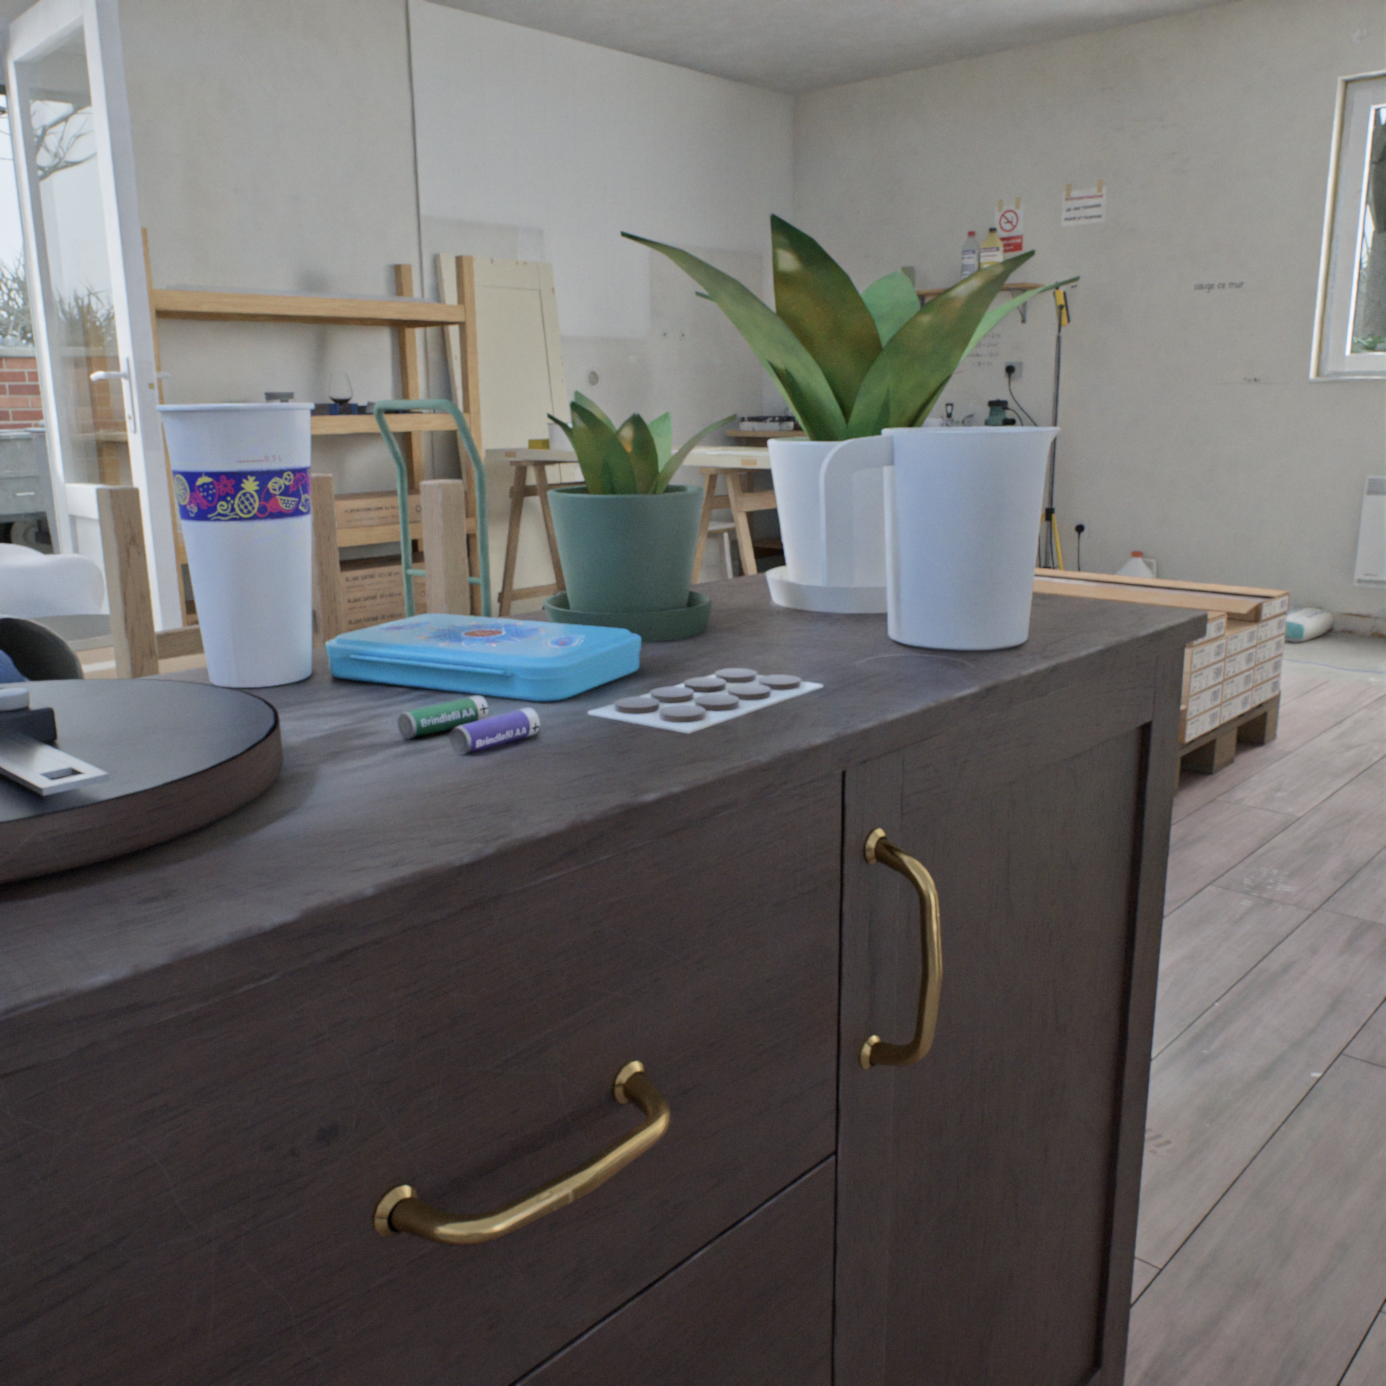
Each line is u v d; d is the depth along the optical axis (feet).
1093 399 18.796
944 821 2.545
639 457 2.882
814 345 3.188
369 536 15.044
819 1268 2.402
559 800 1.779
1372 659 15.317
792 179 21.758
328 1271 1.551
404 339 16.502
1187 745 10.115
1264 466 17.294
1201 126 17.068
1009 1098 2.965
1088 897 3.124
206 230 14.521
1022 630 2.813
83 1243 1.313
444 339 17.068
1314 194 16.270
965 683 2.467
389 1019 1.562
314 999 1.478
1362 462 16.444
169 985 1.299
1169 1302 4.483
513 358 17.656
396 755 2.015
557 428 16.195
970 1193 2.890
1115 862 3.215
